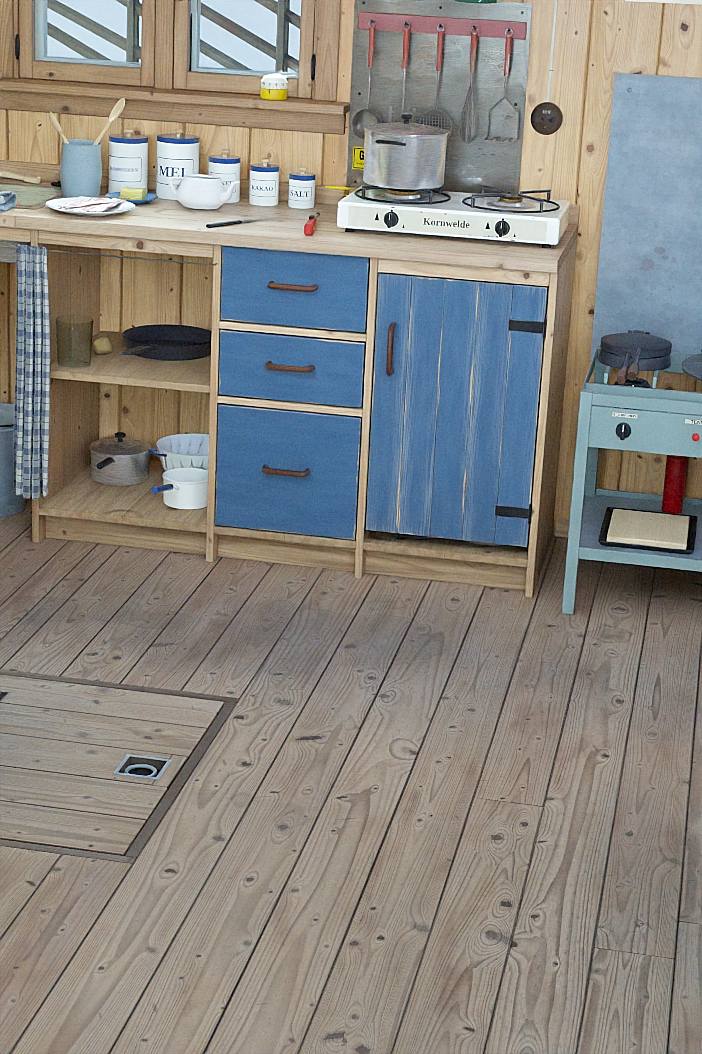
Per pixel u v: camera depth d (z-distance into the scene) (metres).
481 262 4.867
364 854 3.761
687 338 5.360
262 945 3.429
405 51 5.256
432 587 5.173
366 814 3.919
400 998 3.290
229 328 5.075
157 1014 3.211
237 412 5.137
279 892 3.607
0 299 5.737
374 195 5.139
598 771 4.158
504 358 4.960
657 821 3.951
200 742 4.201
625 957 3.449
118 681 4.489
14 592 4.996
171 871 3.663
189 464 5.502
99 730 4.235
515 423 5.004
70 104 5.511
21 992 3.254
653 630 4.953
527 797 4.025
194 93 5.392
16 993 3.251
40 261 5.097
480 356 4.970
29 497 5.283
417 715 4.388
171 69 5.442
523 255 4.869
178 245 5.035
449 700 4.475
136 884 3.611
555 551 5.495
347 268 4.968
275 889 3.617
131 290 5.654
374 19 5.278
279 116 5.409
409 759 4.170
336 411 5.086
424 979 3.349
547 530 5.410
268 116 5.415
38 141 5.575
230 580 5.151
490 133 5.324
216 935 3.454
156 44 5.430
